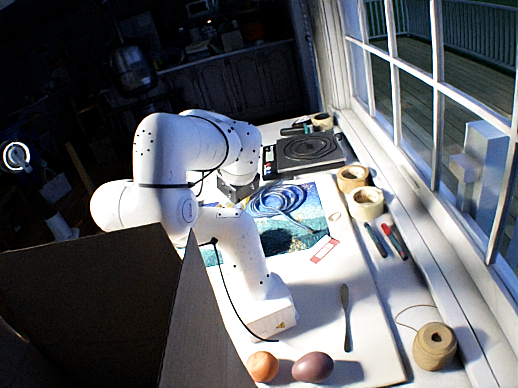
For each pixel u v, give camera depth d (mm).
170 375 170
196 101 3726
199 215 599
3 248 2746
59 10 5765
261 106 3777
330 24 1361
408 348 576
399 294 689
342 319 662
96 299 338
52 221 2441
